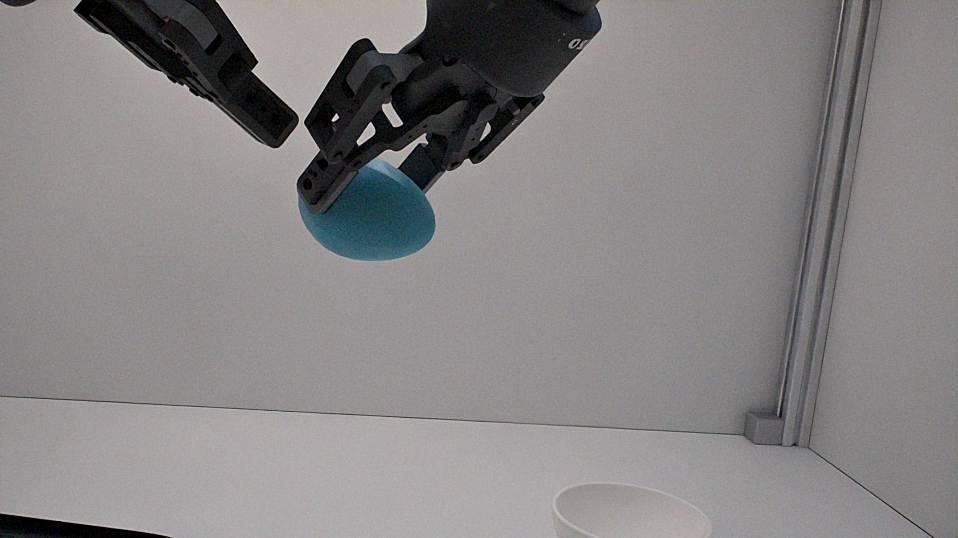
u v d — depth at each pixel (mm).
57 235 1078
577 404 1210
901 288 1052
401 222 480
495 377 1187
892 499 1037
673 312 1208
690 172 1179
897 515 1015
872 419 1088
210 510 849
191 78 403
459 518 888
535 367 1193
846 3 1156
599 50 1135
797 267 1217
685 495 1009
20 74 1043
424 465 1018
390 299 1150
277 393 1149
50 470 901
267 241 1115
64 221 1077
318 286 1134
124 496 860
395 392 1171
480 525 877
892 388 1053
